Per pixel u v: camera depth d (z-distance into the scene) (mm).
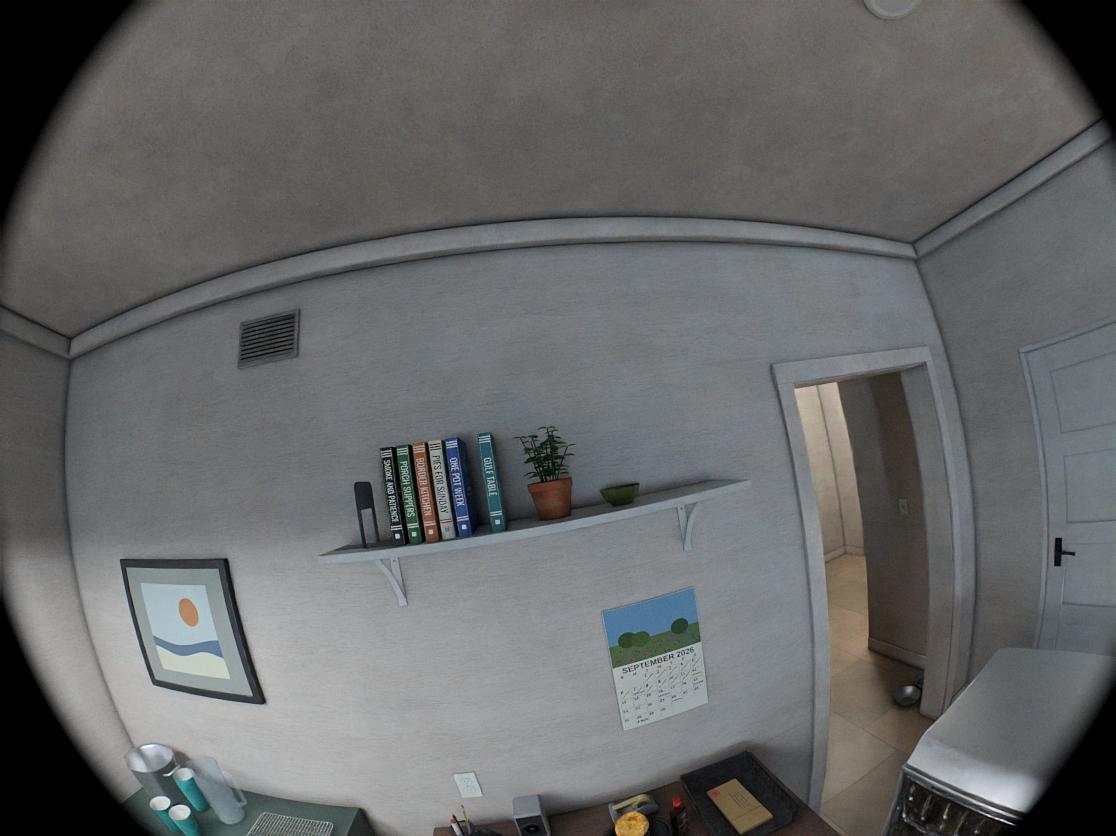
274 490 942
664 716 1003
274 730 779
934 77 539
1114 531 551
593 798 913
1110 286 533
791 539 1182
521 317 1160
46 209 285
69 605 559
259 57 390
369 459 1013
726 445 1199
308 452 982
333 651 888
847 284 1442
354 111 615
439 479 859
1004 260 1072
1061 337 852
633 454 1142
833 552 4344
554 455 1001
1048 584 886
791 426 1237
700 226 1282
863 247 1454
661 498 961
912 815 447
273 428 972
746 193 1163
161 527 828
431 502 847
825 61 593
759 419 1237
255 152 603
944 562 1365
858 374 1363
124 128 321
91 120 230
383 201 931
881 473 2192
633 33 562
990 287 1188
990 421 1297
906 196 1142
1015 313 1079
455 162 861
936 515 1435
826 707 1076
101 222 481
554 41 566
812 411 4649
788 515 1195
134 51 189
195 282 934
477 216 1107
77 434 768
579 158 934
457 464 873
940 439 1412
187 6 194
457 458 876
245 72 404
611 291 1226
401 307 1103
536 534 845
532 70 632
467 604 988
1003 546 1192
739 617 1105
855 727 1491
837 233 1429
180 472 879
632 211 1218
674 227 1260
